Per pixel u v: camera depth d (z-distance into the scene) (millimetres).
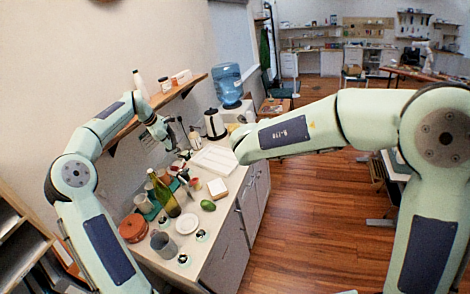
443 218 131
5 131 447
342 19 4284
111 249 283
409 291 165
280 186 2148
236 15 2460
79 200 281
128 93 555
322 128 243
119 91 922
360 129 197
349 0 3917
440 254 134
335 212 1708
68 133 686
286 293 1215
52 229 606
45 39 532
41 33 511
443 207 131
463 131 106
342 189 1912
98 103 815
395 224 1349
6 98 439
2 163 440
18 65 460
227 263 1037
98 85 802
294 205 1894
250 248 1494
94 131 382
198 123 1661
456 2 2699
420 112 135
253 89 3101
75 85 692
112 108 465
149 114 624
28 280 412
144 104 597
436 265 138
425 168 141
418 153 144
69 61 647
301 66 5541
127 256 305
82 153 333
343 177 2045
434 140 128
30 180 536
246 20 2843
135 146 1062
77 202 276
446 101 114
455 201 121
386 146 181
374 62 4183
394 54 3815
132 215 912
